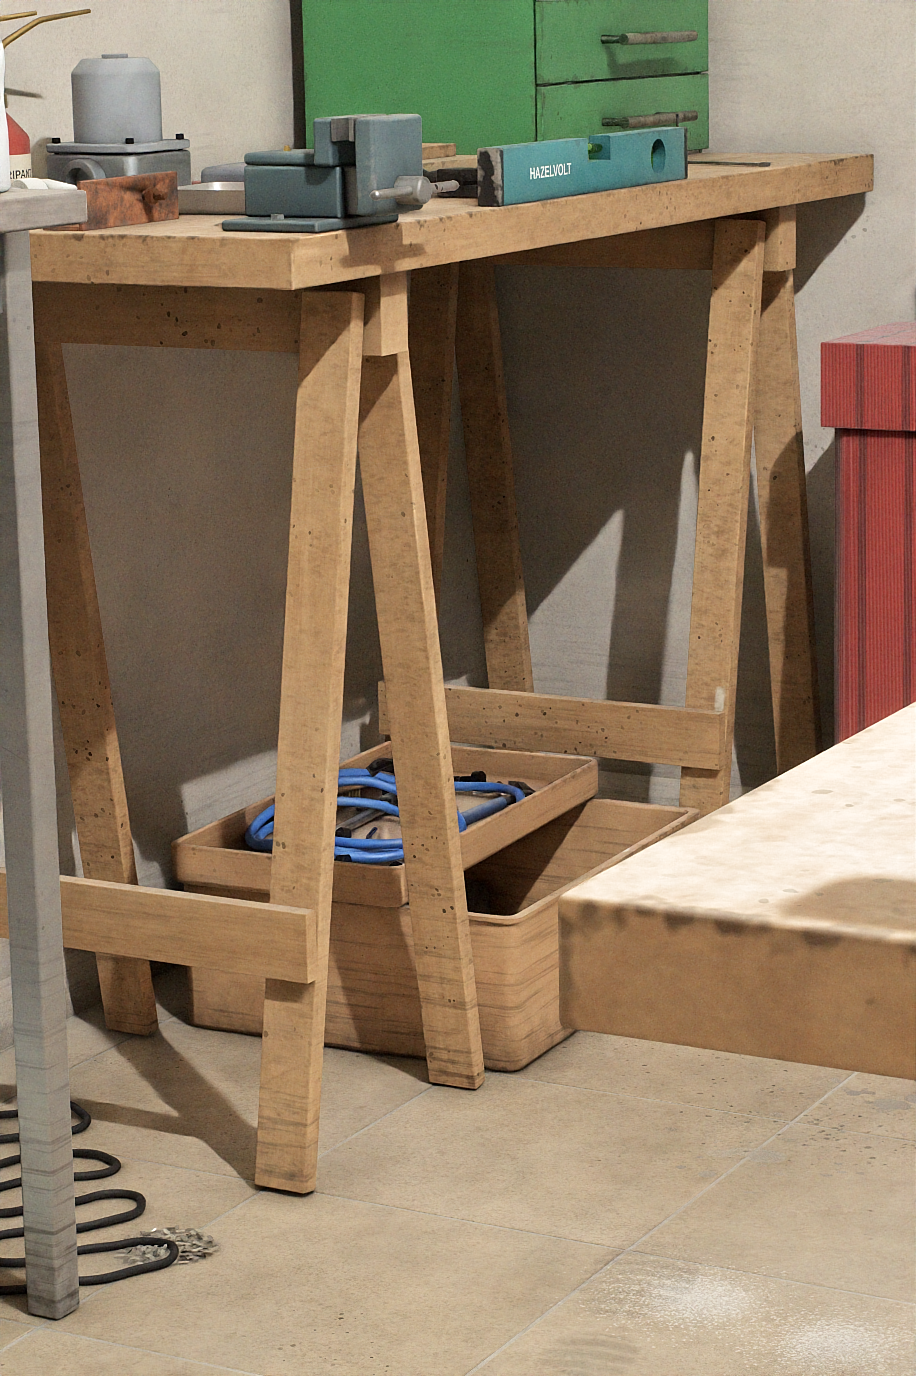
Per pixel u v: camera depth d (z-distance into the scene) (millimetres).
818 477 3675
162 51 3215
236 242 2538
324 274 2560
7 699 2391
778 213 3377
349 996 3088
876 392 3294
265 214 2614
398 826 3306
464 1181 2757
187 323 2776
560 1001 695
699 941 675
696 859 715
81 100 2921
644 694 3836
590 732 3464
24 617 2371
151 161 2917
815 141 3600
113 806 3069
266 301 2733
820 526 3686
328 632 2692
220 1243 2633
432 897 2925
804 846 724
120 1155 2837
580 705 3464
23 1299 2528
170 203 2737
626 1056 3069
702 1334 2436
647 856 718
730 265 3387
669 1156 2806
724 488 3398
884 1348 2405
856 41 3554
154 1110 2948
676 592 3790
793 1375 2361
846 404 3313
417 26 3315
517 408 3845
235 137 3343
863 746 817
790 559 3559
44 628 2392
